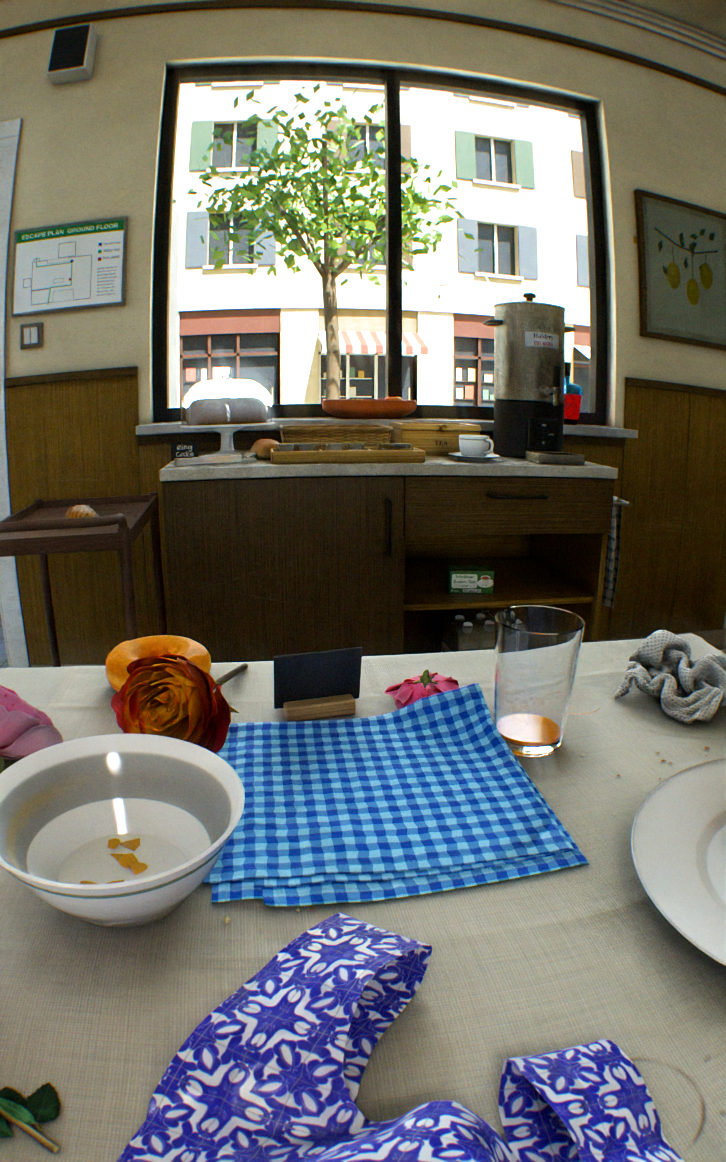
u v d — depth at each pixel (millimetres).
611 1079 195
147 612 2324
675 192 2156
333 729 532
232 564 1721
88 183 1894
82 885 250
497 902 337
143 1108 199
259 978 260
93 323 2041
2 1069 203
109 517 1391
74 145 1840
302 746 507
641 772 461
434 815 416
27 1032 228
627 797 430
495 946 303
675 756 479
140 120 1852
